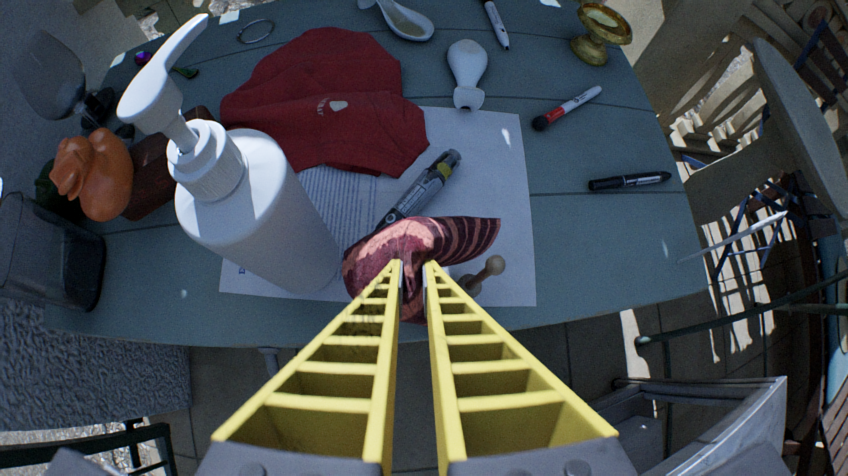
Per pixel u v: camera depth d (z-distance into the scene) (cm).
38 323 27.5
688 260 31.7
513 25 41.0
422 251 14.4
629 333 81.1
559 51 39.9
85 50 35.2
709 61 58.8
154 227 30.8
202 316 28.4
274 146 15.8
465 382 7.2
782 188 71.9
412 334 28.9
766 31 36.1
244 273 29.8
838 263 51.1
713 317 82.5
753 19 35.2
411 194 30.3
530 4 43.1
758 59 30.9
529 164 34.1
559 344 80.2
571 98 37.3
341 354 8.4
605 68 39.6
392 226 16.7
